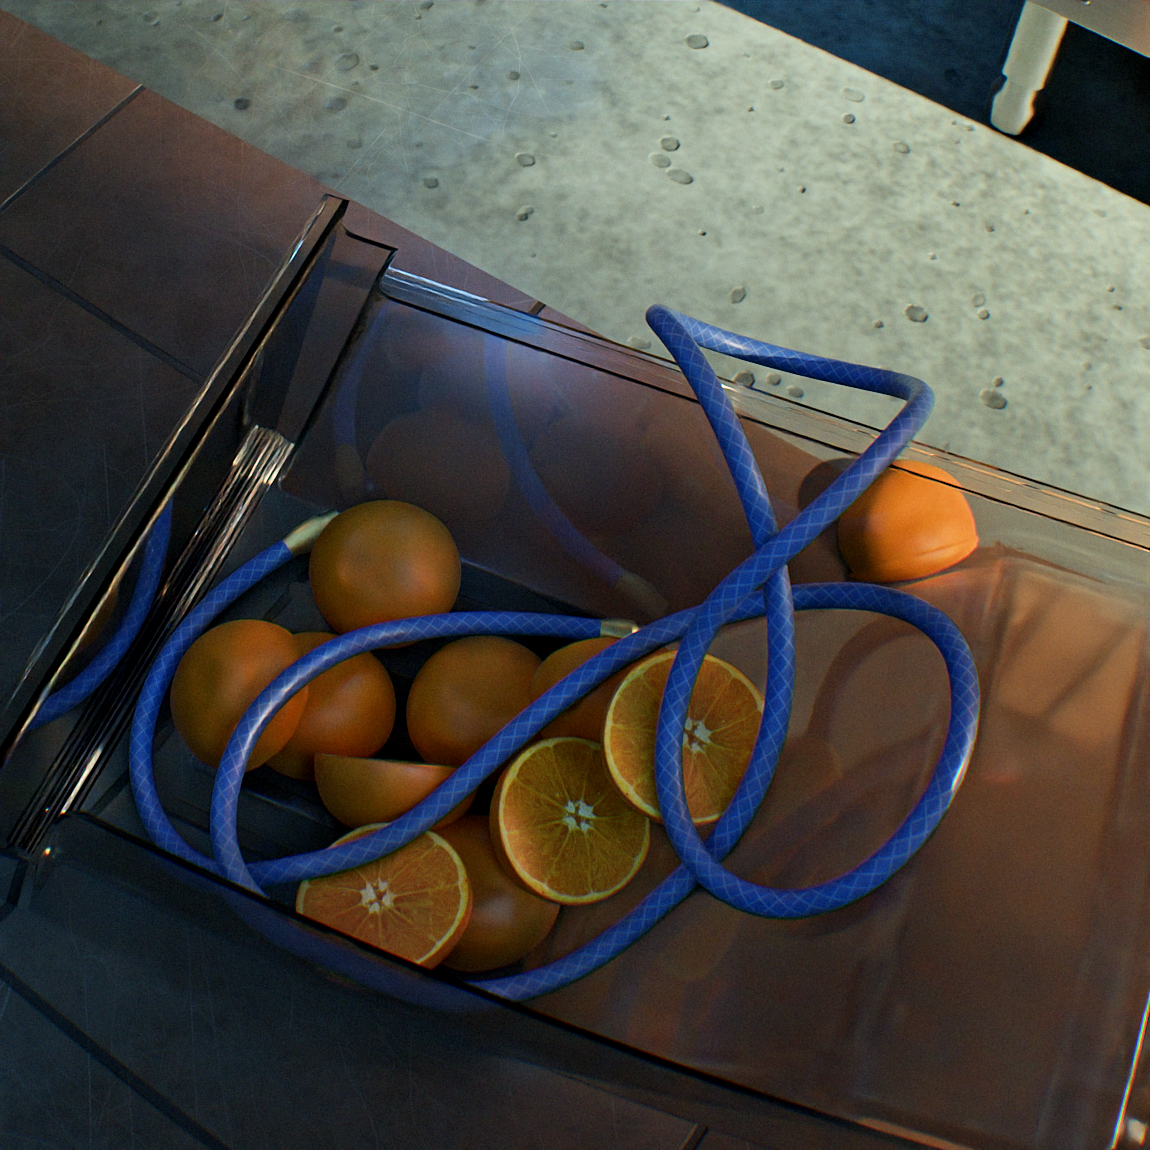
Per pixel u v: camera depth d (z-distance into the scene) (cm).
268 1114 54.9
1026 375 78.4
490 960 57.5
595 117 92.4
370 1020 57.6
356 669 65.3
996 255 84.1
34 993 58.4
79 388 80.0
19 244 86.9
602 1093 55.0
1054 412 76.7
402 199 88.4
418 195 88.6
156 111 93.9
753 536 54.8
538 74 95.1
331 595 67.8
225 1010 58.0
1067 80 93.7
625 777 54.9
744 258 84.6
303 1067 56.2
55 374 80.7
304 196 88.8
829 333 80.9
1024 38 84.8
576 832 57.3
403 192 88.7
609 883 56.6
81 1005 58.1
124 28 99.2
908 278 83.2
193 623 69.2
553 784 58.1
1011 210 86.4
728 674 57.6
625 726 56.0
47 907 61.1
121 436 77.9
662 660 57.5
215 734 62.0
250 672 62.4
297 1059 56.5
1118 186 87.4
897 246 84.8
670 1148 53.2
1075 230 85.1
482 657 65.4
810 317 81.7
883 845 47.1
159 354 81.4
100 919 60.7
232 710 61.8
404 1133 54.2
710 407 55.9
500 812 56.6
